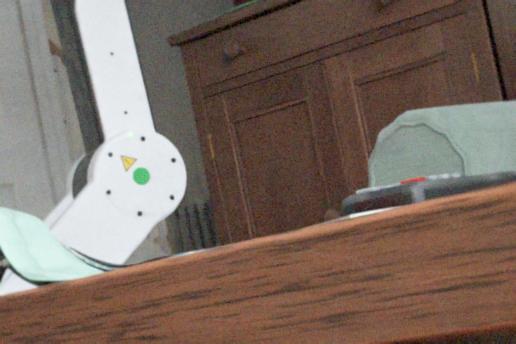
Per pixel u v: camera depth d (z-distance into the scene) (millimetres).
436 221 275
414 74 2452
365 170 2534
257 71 2691
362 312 289
